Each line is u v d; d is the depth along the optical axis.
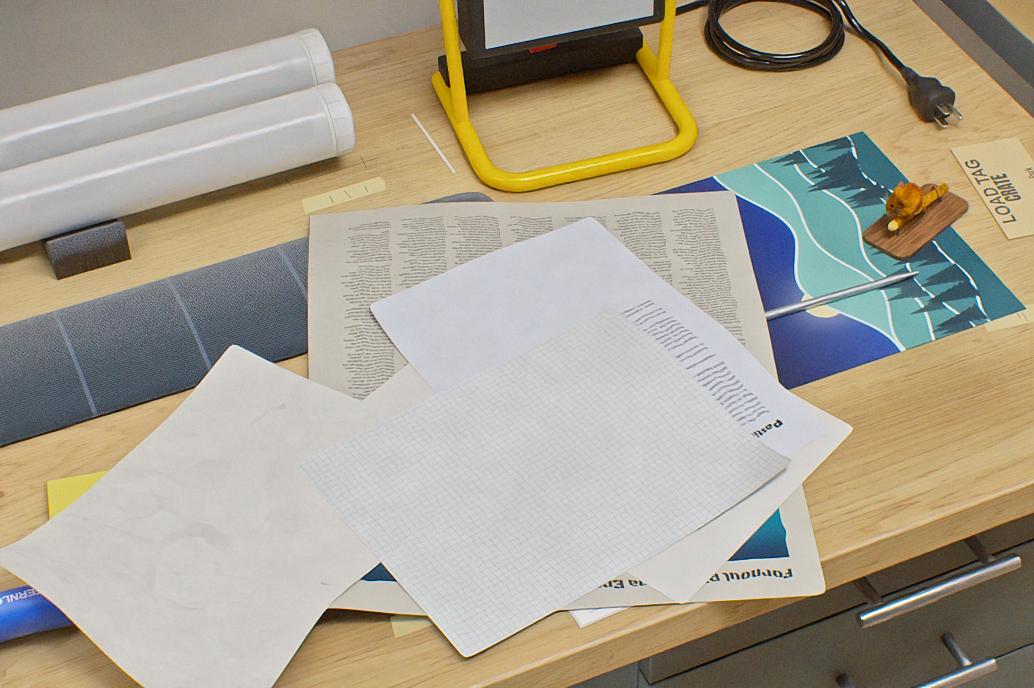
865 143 1.677
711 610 1.336
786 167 1.655
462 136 1.674
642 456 1.420
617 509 1.384
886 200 1.574
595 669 1.324
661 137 1.689
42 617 1.290
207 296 1.535
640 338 1.496
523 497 1.394
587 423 1.443
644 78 1.750
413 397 1.469
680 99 1.703
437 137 1.694
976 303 1.532
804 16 1.814
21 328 1.520
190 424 1.450
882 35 1.791
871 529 1.371
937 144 1.676
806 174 1.648
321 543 1.364
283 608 1.313
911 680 1.621
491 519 1.381
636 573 1.344
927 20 1.806
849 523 1.375
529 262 1.567
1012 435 1.433
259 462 1.423
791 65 1.746
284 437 1.441
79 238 1.553
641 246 1.586
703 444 1.427
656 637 1.329
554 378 1.477
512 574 1.345
